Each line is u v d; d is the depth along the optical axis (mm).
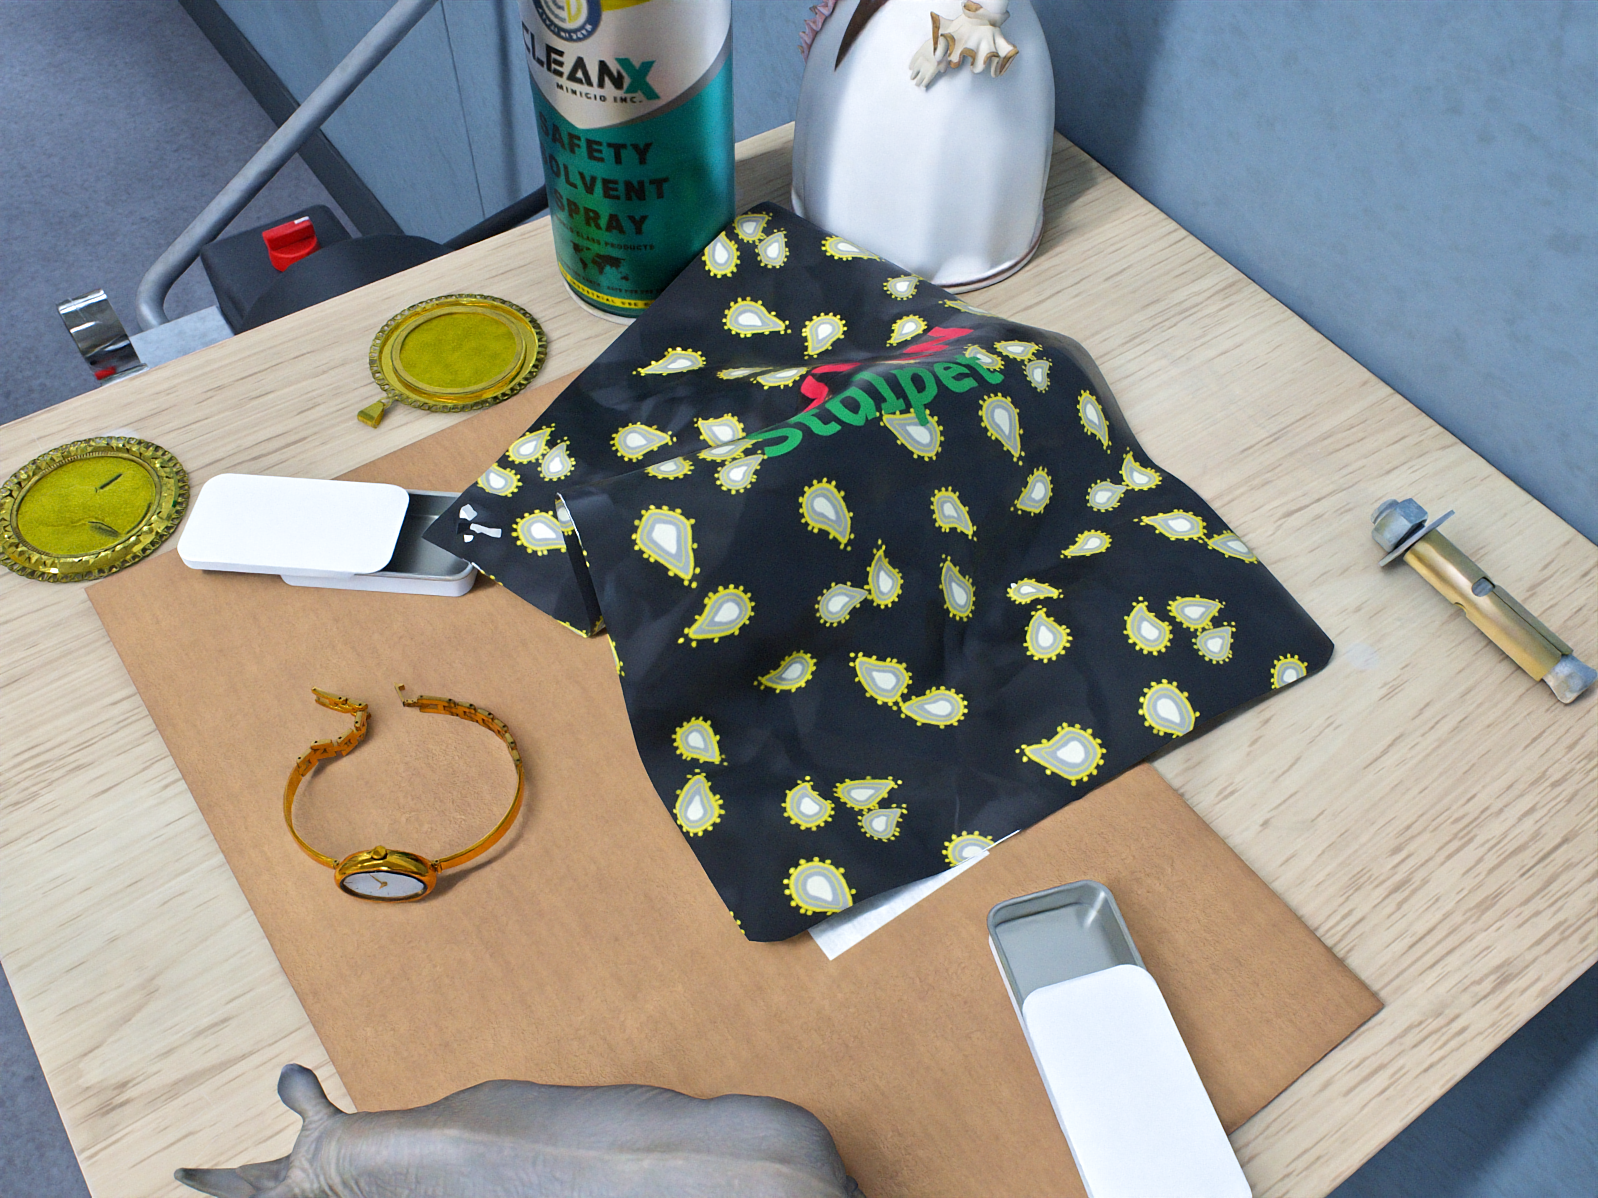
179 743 366
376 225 1566
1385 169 436
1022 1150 312
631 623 348
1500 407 441
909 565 378
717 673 358
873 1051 324
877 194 461
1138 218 516
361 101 1405
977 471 394
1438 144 416
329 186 1674
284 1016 328
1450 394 455
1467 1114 632
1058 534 418
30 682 381
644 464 415
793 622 363
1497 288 422
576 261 457
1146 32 492
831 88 452
